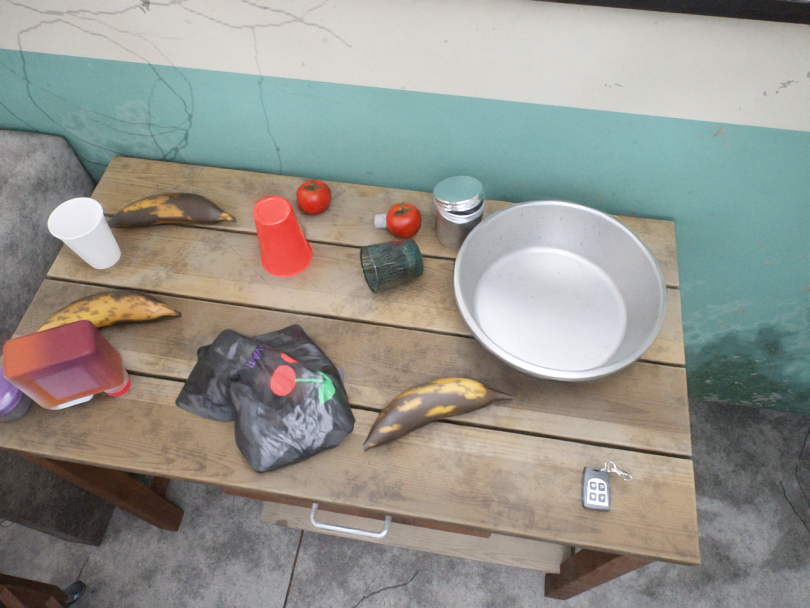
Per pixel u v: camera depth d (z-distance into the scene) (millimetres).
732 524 1653
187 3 950
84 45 1056
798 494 1692
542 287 1087
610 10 849
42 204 1221
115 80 1114
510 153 1109
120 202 1203
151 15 980
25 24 1038
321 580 1592
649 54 896
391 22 921
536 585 1581
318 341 1039
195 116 1160
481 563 1609
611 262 1075
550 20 876
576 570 1257
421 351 1027
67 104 1189
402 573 1599
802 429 1788
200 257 1132
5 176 1317
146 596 1577
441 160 1153
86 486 1250
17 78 1151
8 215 1149
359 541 1641
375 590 1578
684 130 1002
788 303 1358
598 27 873
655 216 1188
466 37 922
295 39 975
